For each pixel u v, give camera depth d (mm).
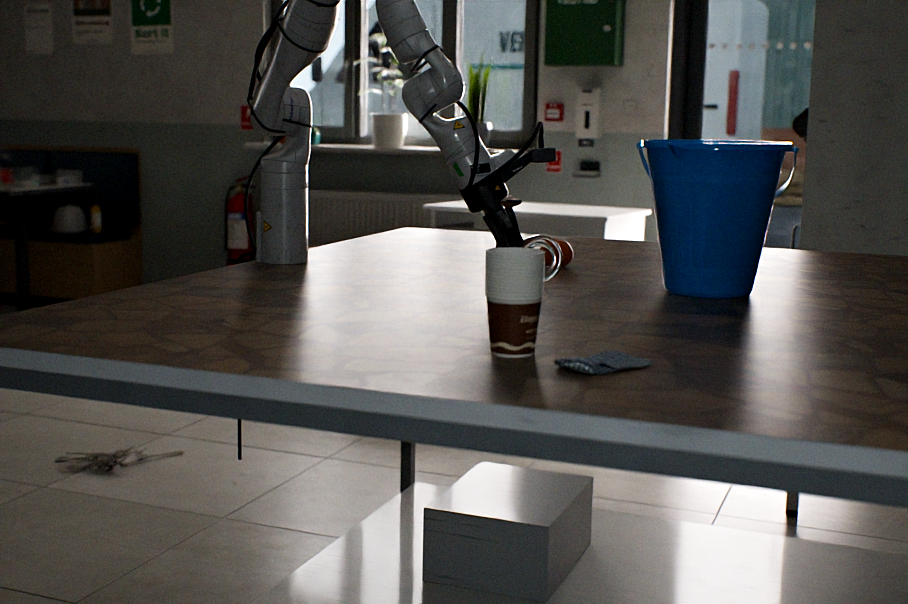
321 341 1491
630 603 2303
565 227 5459
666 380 1302
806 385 1288
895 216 3244
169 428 4344
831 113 3271
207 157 6726
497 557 2326
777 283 2067
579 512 2496
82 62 6974
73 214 6774
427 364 1366
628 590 2366
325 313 1695
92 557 3094
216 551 3149
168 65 6741
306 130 2201
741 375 1333
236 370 1320
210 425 4393
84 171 7012
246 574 2998
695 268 1878
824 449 1066
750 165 1817
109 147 6971
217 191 6733
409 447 2995
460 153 1951
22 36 7120
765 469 1099
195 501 3547
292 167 2195
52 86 7086
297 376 1295
